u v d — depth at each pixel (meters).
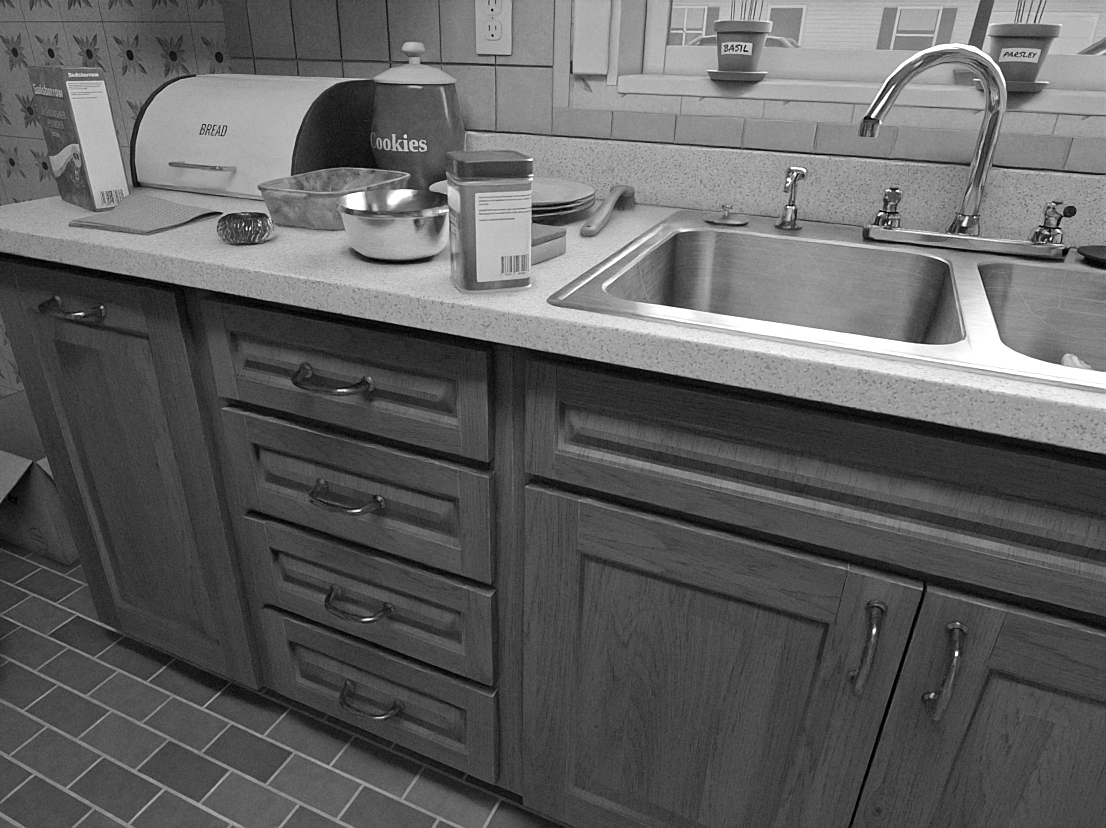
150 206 1.104
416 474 0.943
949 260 0.960
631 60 1.272
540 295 0.796
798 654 0.818
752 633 0.827
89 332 1.116
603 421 0.802
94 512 1.323
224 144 1.241
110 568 1.378
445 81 1.203
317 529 1.069
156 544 1.268
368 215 0.847
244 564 1.212
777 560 0.776
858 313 1.058
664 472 0.793
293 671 1.250
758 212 1.198
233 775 1.288
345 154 1.287
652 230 1.075
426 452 0.945
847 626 0.772
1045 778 0.749
